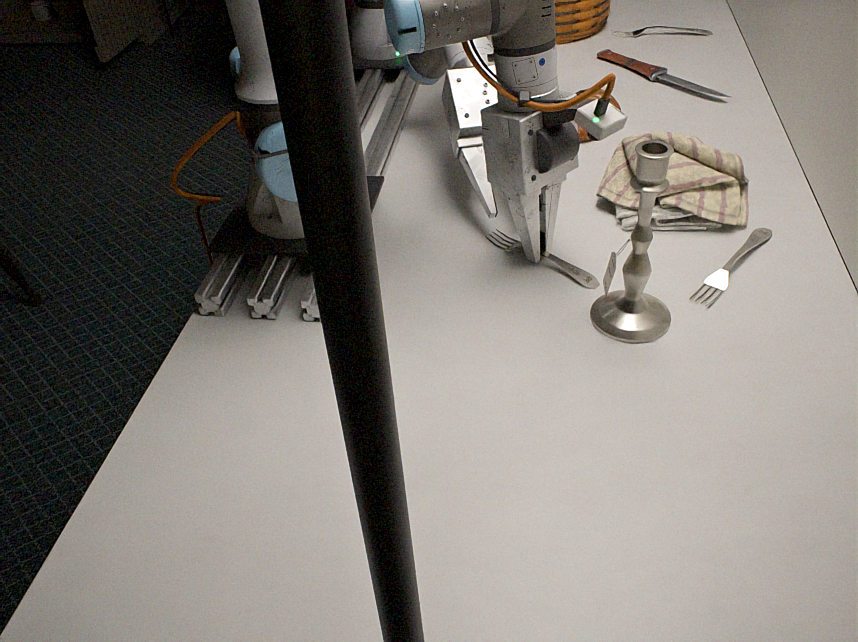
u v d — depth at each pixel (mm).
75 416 1815
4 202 2624
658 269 884
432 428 716
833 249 894
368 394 226
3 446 1754
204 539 636
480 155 948
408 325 833
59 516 1594
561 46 1423
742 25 1417
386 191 1054
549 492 653
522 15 720
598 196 1013
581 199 1009
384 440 242
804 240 911
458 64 970
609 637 552
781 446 676
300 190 185
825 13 978
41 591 608
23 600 603
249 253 900
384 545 276
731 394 727
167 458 707
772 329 794
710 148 936
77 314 2118
